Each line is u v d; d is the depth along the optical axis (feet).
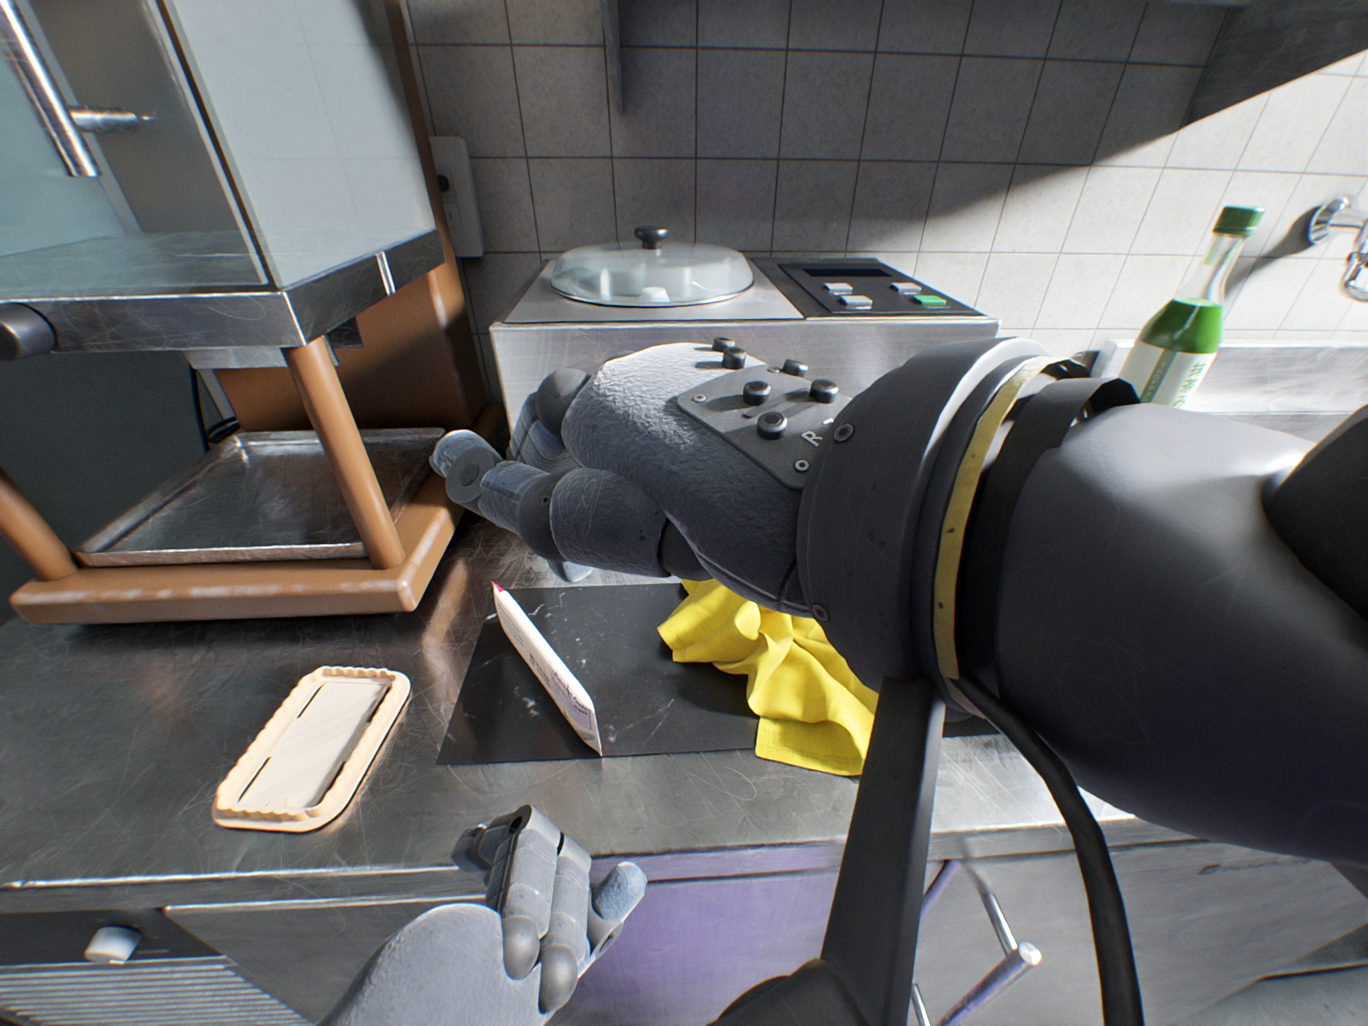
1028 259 2.357
